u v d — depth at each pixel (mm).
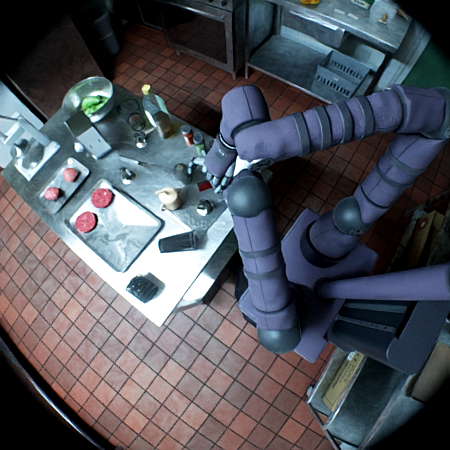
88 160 1087
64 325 1688
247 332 1649
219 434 1438
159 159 1073
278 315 512
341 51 2125
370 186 551
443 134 370
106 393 1532
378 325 514
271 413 1474
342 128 350
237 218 481
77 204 995
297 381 1534
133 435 1435
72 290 1772
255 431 1438
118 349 1631
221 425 1458
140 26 2778
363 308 640
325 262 768
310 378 1537
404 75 1927
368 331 544
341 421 1039
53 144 1112
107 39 2395
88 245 943
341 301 766
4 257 1870
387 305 538
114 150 1098
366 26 1359
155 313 867
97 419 1469
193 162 890
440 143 390
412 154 430
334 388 1312
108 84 1129
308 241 783
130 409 1497
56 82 1881
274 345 539
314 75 2123
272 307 507
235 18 1725
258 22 2010
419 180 1974
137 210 995
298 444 1395
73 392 1528
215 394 1525
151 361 1603
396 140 458
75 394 1524
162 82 2415
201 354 1614
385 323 503
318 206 1927
